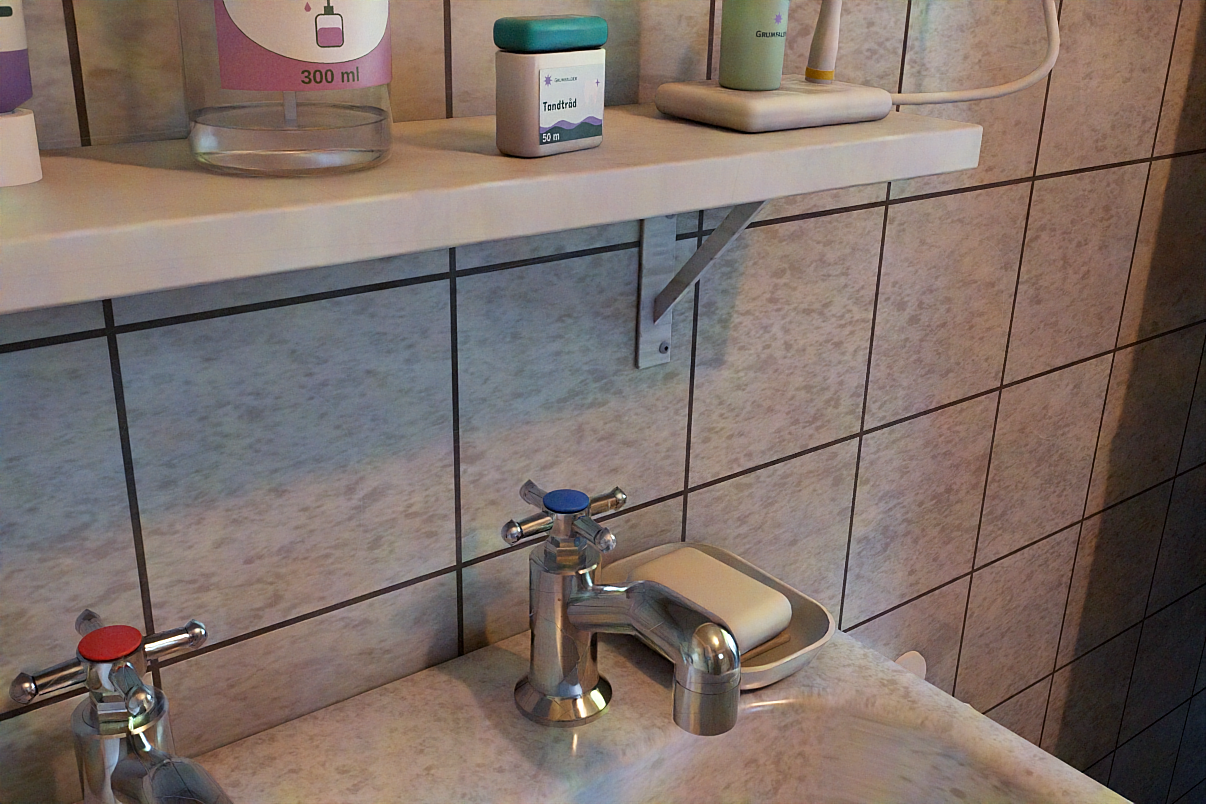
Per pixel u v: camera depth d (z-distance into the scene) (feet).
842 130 1.665
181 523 1.621
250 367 1.614
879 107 1.736
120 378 1.510
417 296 1.742
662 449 2.158
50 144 1.377
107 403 1.509
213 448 1.617
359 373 1.722
